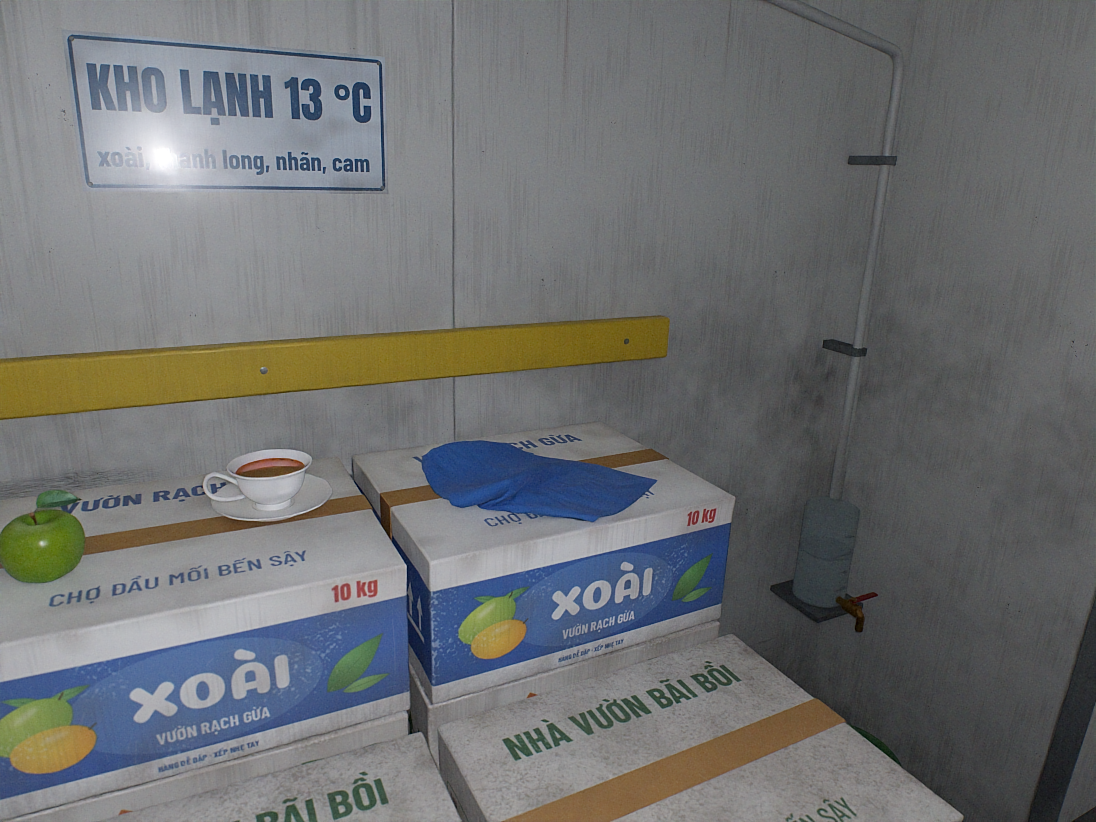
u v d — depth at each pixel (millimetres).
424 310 1260
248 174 1080
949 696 1663
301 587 792
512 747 849
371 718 881
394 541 988
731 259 1518
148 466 1134
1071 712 1004
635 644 1046
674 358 1525
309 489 1000
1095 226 1296
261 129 1071
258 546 869
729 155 1445
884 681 1824
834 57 1491
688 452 1614
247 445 1192
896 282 1675
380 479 1070
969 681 1614
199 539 881
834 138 1549
